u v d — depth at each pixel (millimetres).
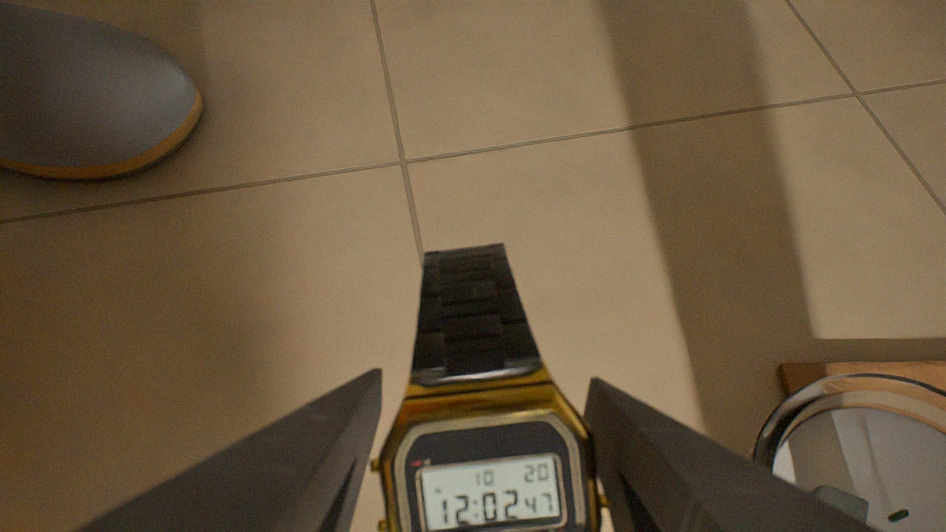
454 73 439
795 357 324
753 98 425
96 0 483
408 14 473
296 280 349
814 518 72
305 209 376
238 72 439
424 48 453
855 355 325
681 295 344
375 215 373
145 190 384
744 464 85
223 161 396
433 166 393
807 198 379
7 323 336
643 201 378
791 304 341
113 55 369
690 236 365
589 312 338
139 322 336
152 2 481
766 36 459
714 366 322
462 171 391
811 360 323
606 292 345
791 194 381
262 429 88
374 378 112
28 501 287
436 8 477
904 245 361
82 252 360
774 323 335
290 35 460
